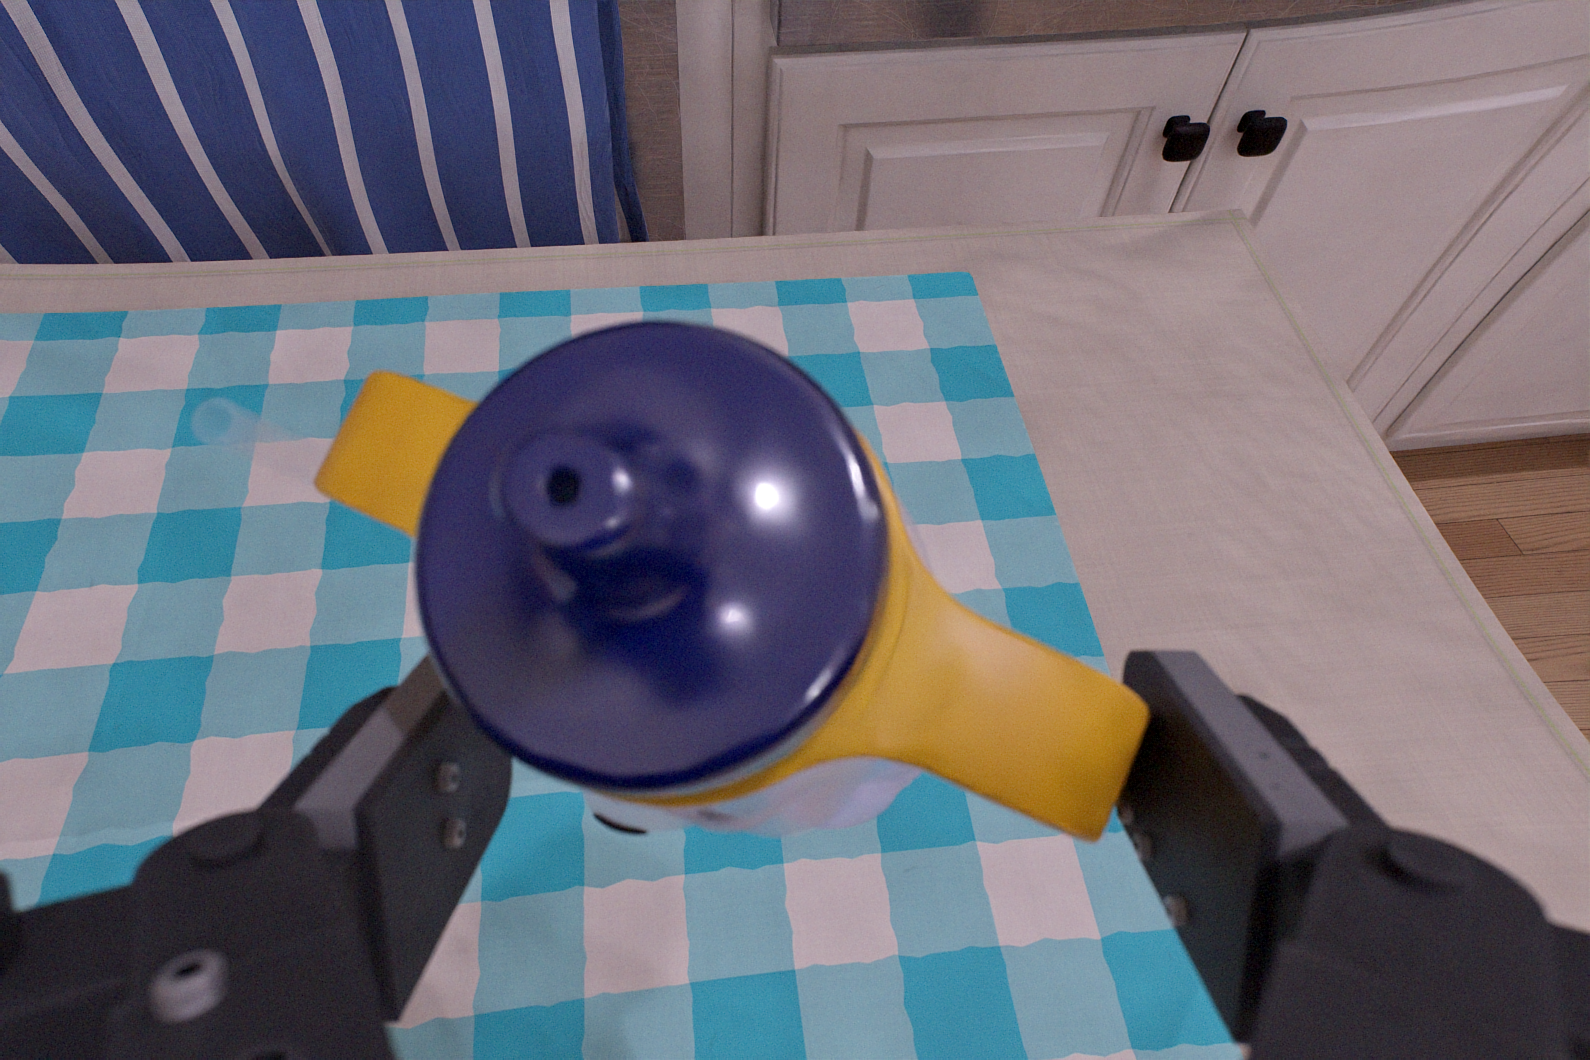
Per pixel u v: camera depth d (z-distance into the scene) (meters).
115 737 0.392
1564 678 1.247
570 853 0.371
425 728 0.100
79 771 0.384
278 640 0.417
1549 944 0.071
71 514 0.449
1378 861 0.078
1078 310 0.547
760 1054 0.336
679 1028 0.340
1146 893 0.370
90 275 0.535
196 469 0.465
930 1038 0.341
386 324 0.523
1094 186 0.884
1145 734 0.113
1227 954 0.092
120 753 0.388
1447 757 0.407
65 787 0.381
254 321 0.520
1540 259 1.059
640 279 0.550
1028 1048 0.340
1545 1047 0.063
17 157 0.628
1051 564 0.451
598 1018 0.341
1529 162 0.932
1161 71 0.793
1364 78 0.827
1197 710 0.102
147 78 0.599
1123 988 0.352
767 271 0.557
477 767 0.115
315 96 0.597
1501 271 1.065
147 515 0.450
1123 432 0.499
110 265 0.540
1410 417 1.227
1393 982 0.066
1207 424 0.503
